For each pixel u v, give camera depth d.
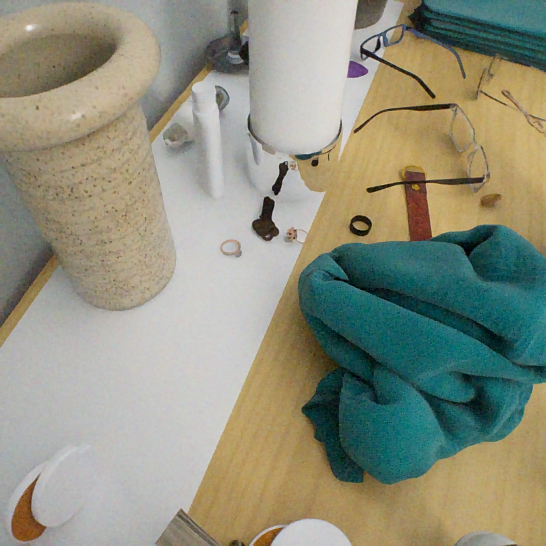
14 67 0.324
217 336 0.445
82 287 0.432
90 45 0.332
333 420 0.392
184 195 0.547
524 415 0.402
